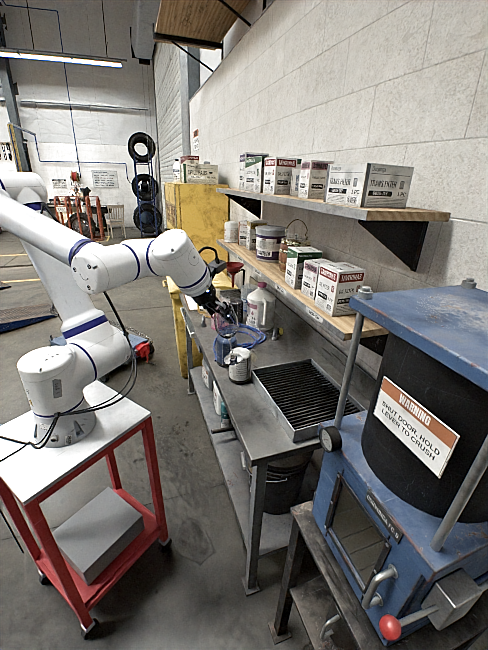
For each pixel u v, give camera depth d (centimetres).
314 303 110.5
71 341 104.5
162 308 434.9
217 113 289.0
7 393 255.1
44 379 88.9
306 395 121.0
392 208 85.5
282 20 158.5
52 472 89.1
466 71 76.3
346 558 70.0
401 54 93.9
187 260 76.7
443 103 83.5
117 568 124.4
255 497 108.2
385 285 113.5
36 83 868.4
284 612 112.7
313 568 146.5
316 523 86.8
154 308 433.8
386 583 56.9
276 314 201.7
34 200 98.8
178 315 252.8
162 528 142.0
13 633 117.6
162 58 558.8
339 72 122.4
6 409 237.6
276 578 142.2
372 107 108.5
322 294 103.3
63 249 73.3
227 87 253.8
